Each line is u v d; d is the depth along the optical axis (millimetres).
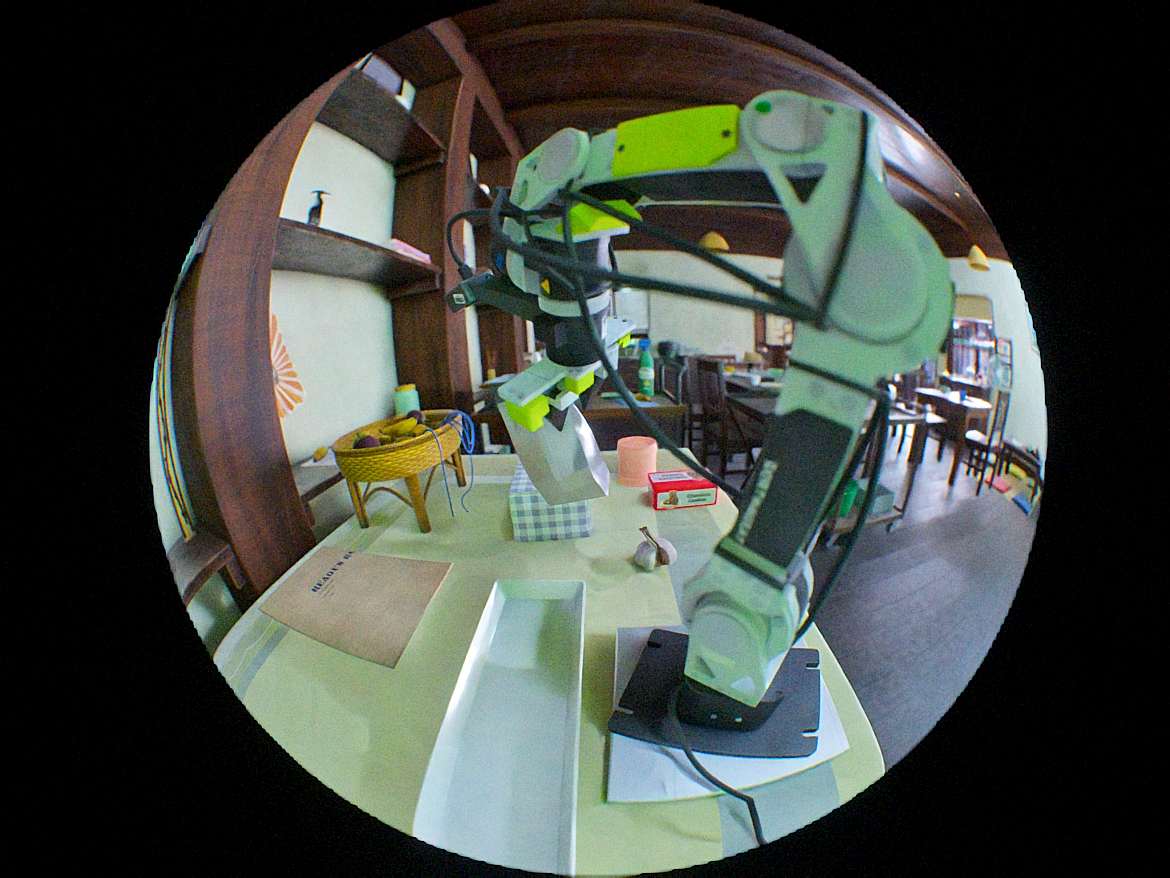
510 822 102
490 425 2380
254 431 370
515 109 1708
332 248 577
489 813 108
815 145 73
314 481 563
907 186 1613
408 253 903
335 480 609
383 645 279
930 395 1970
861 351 100
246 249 268
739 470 2033
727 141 103
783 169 92
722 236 4911
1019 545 584
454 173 1059
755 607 149
